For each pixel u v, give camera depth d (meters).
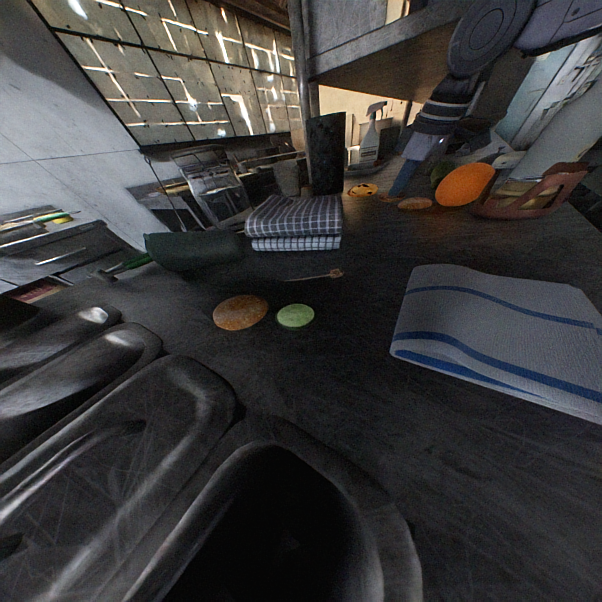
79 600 0.069
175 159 0.283
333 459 0.090
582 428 0.087
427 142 0.282
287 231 0.242
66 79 1.030
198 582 0.110
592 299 0.140
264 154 1.917
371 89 0.790
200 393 0.126
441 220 0.293
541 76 3.353
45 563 0.079
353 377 0.122
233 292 0.222
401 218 0.324
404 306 0.149
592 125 0.239
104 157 1.252
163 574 0.081
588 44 2.939
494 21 0.179
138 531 0.080
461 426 0.094
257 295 0.210
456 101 0.238
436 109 0.248
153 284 0.270
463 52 0.201
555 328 0.120
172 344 0.170
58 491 0.098
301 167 1.761
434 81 0.872
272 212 0.265
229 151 1.921
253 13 1.618
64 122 1.077
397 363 0.125
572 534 0.066
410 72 0.653
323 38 0.455
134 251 1.082
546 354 0.109
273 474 0.147
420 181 0.516
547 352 0.110
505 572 0.063
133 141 1.333
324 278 0.216
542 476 0.078
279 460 0.155
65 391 0.180
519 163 0.308
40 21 0.914
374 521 0.074
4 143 0.960
